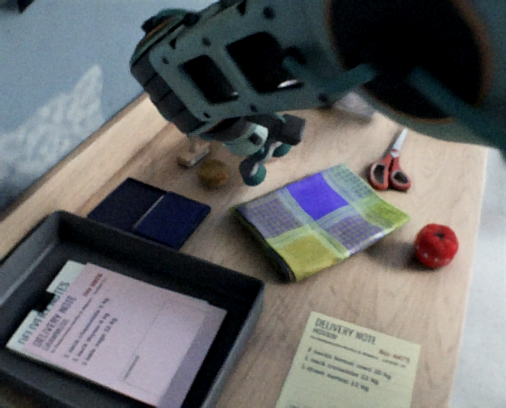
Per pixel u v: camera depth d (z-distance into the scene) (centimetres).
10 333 59.4
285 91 24.6
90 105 75.4
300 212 77.7
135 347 57.8
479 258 191.7
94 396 54.1
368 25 14.7
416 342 62.1
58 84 67.2
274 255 69.0
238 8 22.0
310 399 55.6
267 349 60.5
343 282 69.0
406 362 59.7
